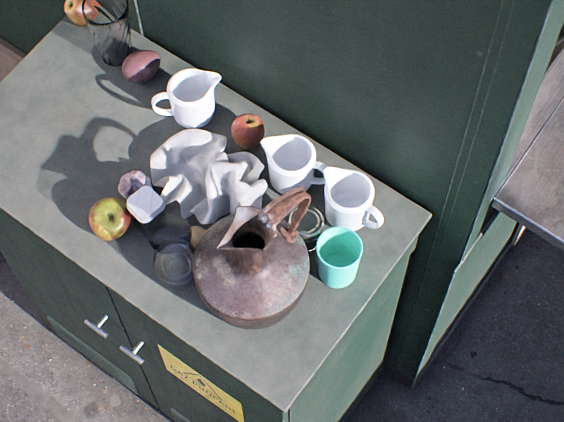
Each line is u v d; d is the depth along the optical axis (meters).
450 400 2.622
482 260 2.311
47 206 1.835
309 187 1.846
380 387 2.641
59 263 1.969
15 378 2.659
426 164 1.715
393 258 1.783
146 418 2.611
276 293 1.633
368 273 1.771
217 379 1.877
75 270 1.923
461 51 1.410
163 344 1.936
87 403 2.629
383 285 1.891
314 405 1.997
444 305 2.062
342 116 1.769
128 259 1.787
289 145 1.822
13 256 2.235
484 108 1.468
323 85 1.727
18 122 1.915
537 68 1.388
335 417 2.382
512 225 2.498
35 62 1.976
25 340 2.707
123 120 1.913
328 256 1.782
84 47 1.989
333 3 1.516
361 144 1.804
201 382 1.988
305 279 1.658
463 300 2.470
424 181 1.764
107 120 1.914
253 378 1.690
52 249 1.910
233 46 1.818
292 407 1.792
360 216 1.747
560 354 2.672
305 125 1.883
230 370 1.696
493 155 1.549
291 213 1.751
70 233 1.811
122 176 1.860
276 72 1.794
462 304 2.511
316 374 1.811
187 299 1.753
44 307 2.505
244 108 1.921
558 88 1.881
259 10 1.665
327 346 1.713
